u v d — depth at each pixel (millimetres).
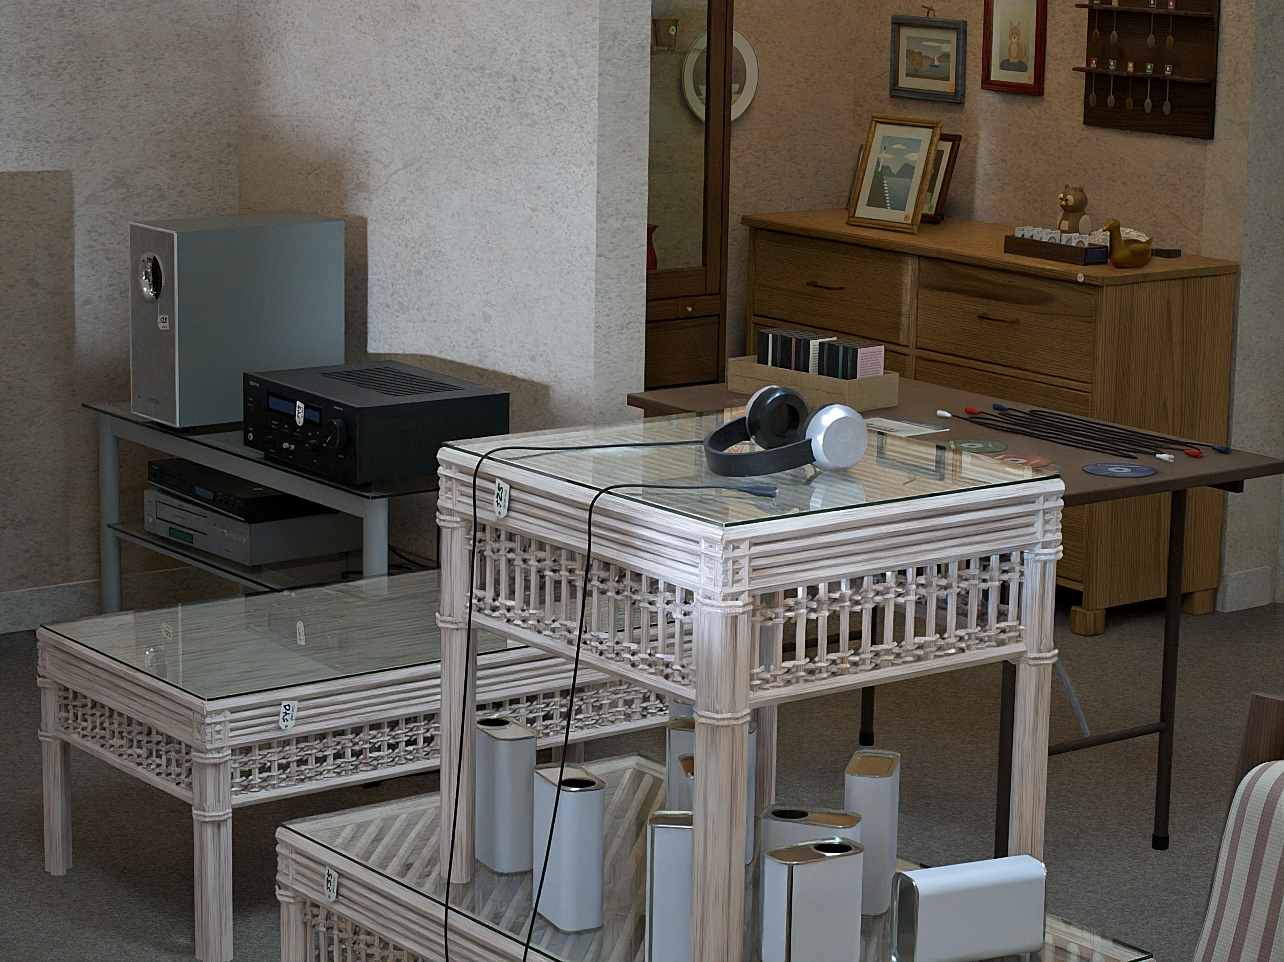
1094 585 6891
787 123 7860
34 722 6103
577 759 5840
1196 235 7101
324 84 6615
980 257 7017
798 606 3521
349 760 4919
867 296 7365
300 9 6660
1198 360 6971
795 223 7529
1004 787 5191
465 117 6212
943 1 7677
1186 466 5186
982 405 5714
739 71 7724
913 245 7191
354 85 6522
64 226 6704
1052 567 3734
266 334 6364
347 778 4921
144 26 6738
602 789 3734
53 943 4895
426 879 4292
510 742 3924
